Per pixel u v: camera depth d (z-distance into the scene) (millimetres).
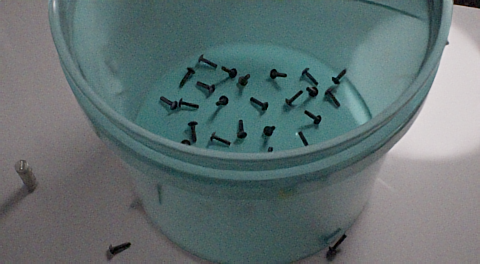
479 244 804
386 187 836
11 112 886
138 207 829
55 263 800
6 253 805
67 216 825
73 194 837
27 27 942
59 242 811
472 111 879
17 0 962
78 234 815
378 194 833
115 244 810
